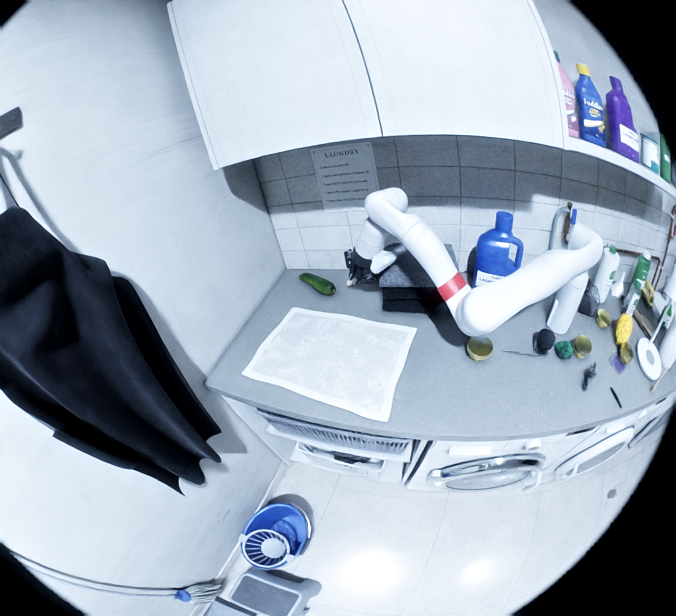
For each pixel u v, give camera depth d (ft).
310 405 1.972
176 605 0.990
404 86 1.227
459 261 2.761
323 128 1.629
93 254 1.417
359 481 3.479
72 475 0.973
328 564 2.227
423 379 1.873
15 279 0.698
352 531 2.700
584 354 1.194
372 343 2.327
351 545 2.473
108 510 1.122
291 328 2.766
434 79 1.108
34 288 0.852
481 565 1.225
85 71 0.924
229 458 2.707
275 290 3.456
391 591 1.472
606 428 0.752
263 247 3.345
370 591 1.580
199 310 2.405
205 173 2.346
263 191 3.239
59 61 0.661
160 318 1.991
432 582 1.365
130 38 1.114
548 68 0.574
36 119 0.744
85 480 1.060
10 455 0.538
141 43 1.242
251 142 1.884
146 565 1.116
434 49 0.959
